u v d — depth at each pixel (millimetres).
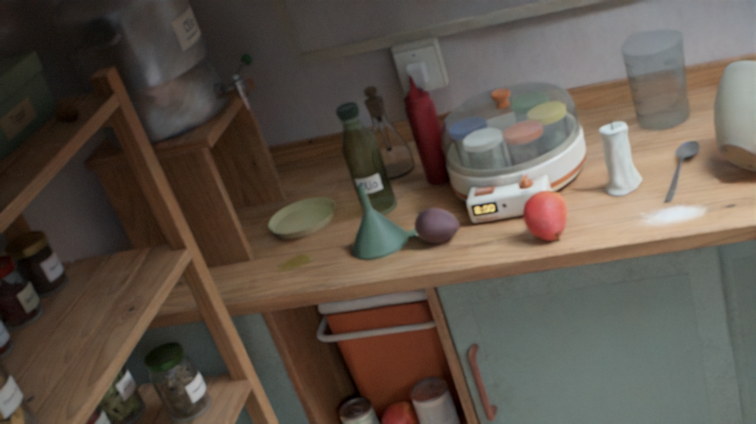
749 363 1944
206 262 2085
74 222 2059
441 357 2152
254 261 2065
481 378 1977
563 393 2017
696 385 1962
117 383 1932
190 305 1993
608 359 1955
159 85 1900
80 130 1565
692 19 2085
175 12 1884
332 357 2248
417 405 2122
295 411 2136
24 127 1592
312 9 2182
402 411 2170
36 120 1617
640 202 1858
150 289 1735
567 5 2088
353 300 2095
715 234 1734
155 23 1857
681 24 2094
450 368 2012
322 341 2208
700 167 1899
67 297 1793
